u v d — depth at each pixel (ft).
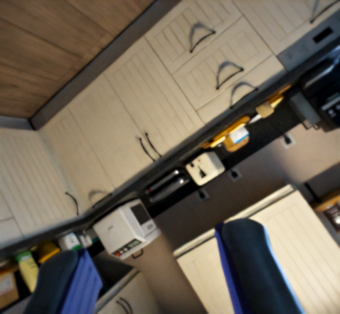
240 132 5.811
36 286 0.238
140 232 6.343
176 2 5.603
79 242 6.428
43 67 5.605
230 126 5.153
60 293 0.224
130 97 5.730
